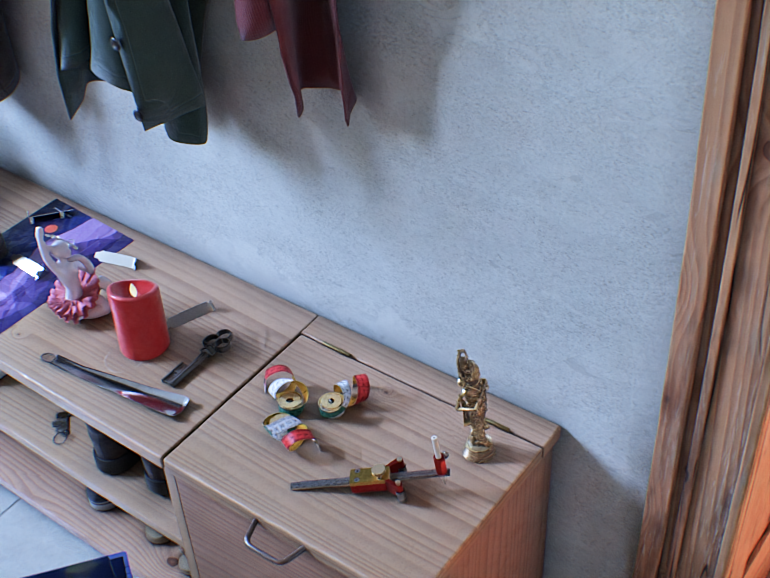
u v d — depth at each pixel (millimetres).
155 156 1858
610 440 1583
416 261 1621
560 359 1556
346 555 1468
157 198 1920
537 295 1516
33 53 1910
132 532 2017
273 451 1607
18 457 2159
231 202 1803
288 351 1758
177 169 1841
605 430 1578
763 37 1098
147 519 1800
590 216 1390
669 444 1474
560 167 1376
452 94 1415
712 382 1381
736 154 1196
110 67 1484
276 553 1586
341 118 1554
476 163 1454
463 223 1525
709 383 1383
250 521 1579
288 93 1589
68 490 2094
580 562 1774
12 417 1976
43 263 1944
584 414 1586
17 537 2088
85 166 2001
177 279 1898
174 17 1484
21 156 2116
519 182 1428
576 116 1321
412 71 1433
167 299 1861
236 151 1726
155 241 1977
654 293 1395
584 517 1708
